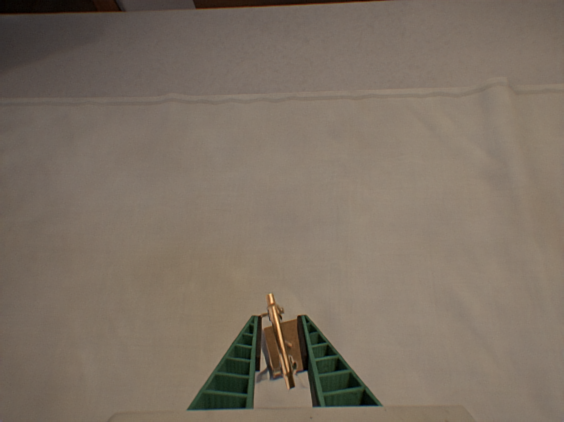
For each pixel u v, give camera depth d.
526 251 0.239
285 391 0.218
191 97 0.338
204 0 0.509
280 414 0.074
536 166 0.273
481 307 0.233
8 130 0.338
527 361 0.216
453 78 0.323
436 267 0.247
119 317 0.250
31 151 0.325
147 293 0.256
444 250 0.252
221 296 0.250
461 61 0.331
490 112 0.292
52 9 1.582
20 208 0.298
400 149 0.293
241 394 0.108
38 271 0.271
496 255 0.247
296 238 0.265
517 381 0.213
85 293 0.260
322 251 0.258
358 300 0.241
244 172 0.296
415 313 0.235
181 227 0.278
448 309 0.234
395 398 0.214
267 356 0.229
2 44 0.397
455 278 0.243
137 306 0.252
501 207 0.258
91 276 0.266
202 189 0.292
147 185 0.297
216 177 0.296
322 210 0.272
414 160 0.287
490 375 0.216
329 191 0.278
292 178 0.289
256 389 0.220
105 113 0.338
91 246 0.277
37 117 0.343
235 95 0.335
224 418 0.073
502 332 0.226
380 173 0.284
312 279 0.250
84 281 0.264
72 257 0.274
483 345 0.223
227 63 0.356
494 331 0.226
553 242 0.244
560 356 0.211
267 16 0.383
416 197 0.272
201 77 0.351
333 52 0.351
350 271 0.249
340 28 0.365
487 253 0.249
